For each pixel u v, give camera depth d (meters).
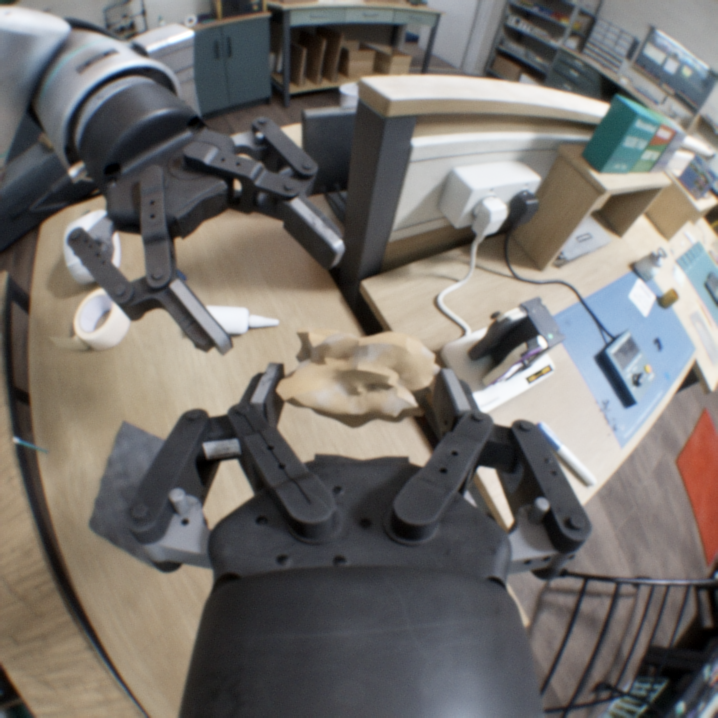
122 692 0.260
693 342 0.553
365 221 0.401
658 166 0.417
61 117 0.111
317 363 0.145
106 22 0.908
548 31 2.071
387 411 0.145
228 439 0.123
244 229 0.572
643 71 1.491
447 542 0.080
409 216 0.422
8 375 0.456
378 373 0.138
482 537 0.081
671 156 0.401
